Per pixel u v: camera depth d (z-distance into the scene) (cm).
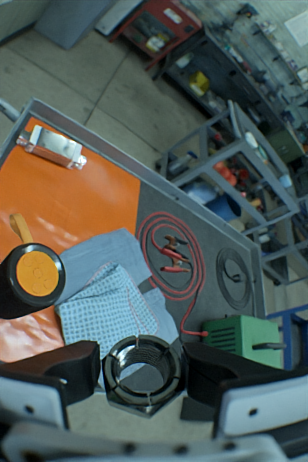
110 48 250.7
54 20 168.7
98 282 46.1
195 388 10.2
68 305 38.8
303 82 318.1
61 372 9.0
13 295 22.0
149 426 128.1
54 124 52.7
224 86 351.0
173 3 209.1
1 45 140.3
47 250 25.6
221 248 83.1
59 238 45.1
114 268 50.0
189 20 225.6
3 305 25.3
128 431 118.1
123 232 55.5
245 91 286.5
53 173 48.8
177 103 308.1
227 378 9.1
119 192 60.1
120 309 46.2
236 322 55.5
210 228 82.6
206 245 77.6
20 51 155.8
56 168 49.7
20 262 23.1
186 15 220.4
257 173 429.4
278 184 168.3
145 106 250.9
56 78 175.6
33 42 168.8
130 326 45.8
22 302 22.3
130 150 207.9
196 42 242.4
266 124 381.2
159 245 63.3
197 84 328.0
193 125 314.1
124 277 50.7
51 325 38.3
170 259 64.3
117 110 215.5
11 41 151.3
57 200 47.6
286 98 348.1
